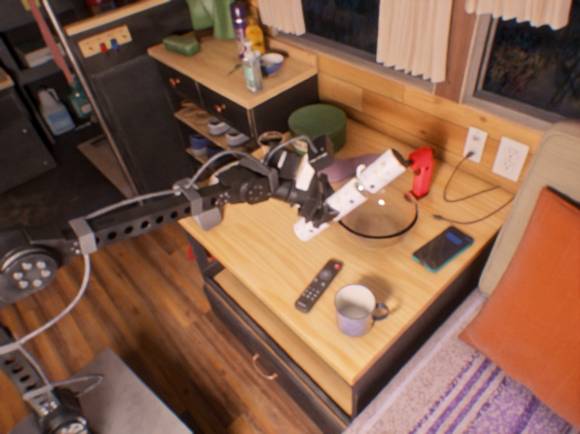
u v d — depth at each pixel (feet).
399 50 3.799
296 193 2.918
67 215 7.162
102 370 3.389
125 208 7.150
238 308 4.594
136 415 3.106
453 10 3.299
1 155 7.546
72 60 5.274
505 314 2.858
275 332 4.452
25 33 8.356
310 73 4.800
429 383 3.114
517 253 2.798
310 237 3.247
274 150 2.652
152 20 5.718
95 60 5.470
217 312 5.124
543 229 2.641
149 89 6.049
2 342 2.056
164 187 7.050
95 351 5.251
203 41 5.643
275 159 2.777
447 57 3.551
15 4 7.292
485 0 3.002
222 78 4.828
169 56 5.415
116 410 3.147
